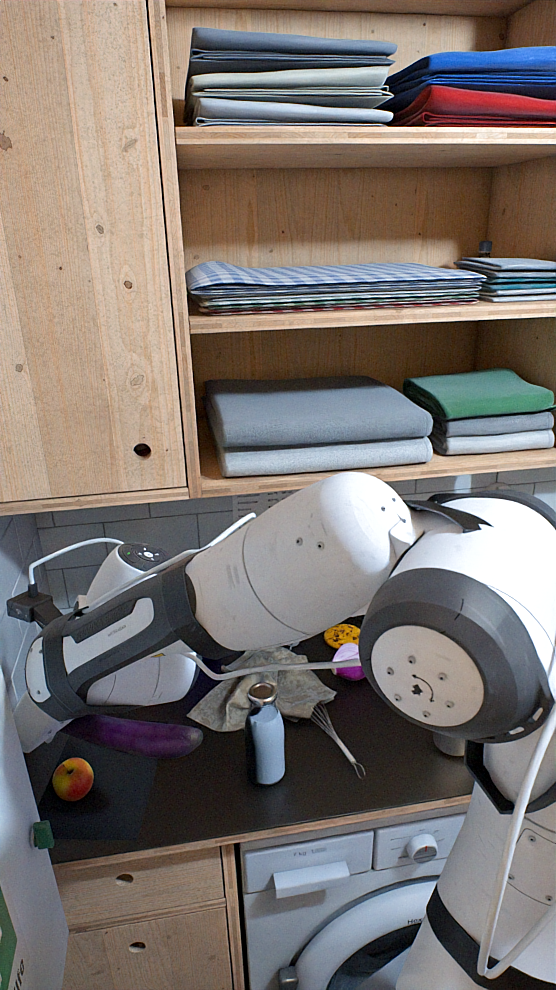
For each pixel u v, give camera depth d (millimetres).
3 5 680
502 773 429
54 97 722
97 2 694
